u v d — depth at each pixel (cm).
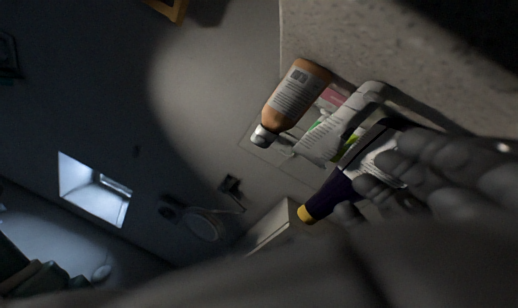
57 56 58.5
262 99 50.7
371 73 8.2
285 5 6.8
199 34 46.4
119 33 50.7
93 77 59.3
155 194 81.2
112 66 55.9
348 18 5.4
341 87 13.8
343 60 8.7
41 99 68.9
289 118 13.3
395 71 6.8
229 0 41.6
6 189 99.5
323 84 11.9
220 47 46.8
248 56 46.3
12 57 61.4
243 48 45.7
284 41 11.0
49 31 55.0
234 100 52.6
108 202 112.0
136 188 82.1
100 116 66.6
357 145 14.8
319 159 11.8
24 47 59.6
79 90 63.0
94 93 62.2
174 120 60.4
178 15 40.5
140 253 106.2
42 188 100.4
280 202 66.4
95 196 111.1
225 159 63.5
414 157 5.4
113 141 71.2
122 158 74.7
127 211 92.7
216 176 68.2
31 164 91.4
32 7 52.6
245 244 71.2
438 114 8.3
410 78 6.7
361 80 9.9
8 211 92.0
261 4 40.7
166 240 97.9
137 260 102.4
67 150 80.0
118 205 113.6
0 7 54.7
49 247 88.3
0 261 17.3
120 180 81.9
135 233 101.6
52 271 19.8
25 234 87.9
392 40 5.2
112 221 103.7
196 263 102.7
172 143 65.2
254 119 54.1
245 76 48.8
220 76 50.3
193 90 53.9
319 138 11.0
